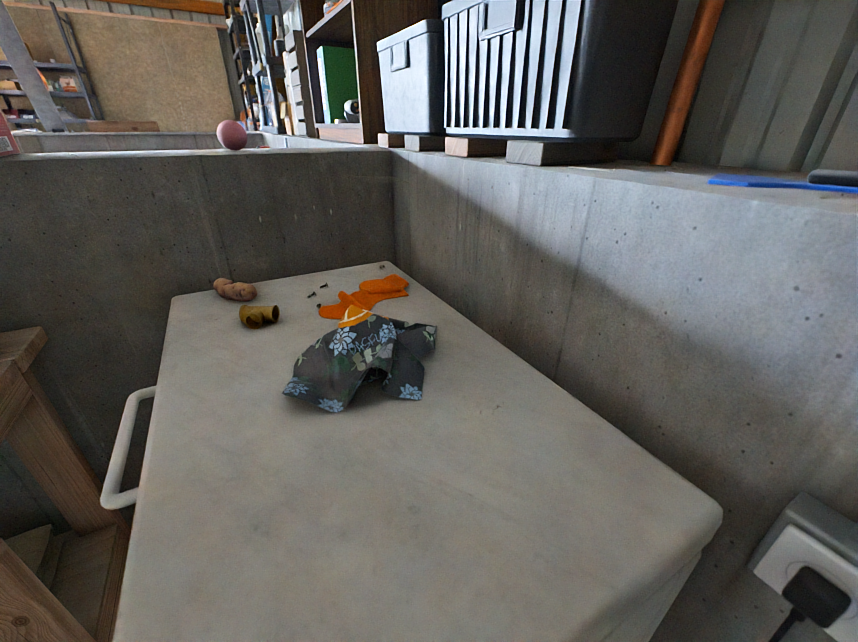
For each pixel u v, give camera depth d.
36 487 0.982
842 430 0.348
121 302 0.905
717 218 0.399
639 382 0.529
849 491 0.353
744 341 0.403
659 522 0.375
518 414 0.515
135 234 0.864
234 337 0.696
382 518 0.377
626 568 0.335
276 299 0.849
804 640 0.416
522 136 0.676
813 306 0.347
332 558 0.342
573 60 0.543
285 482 0.414
